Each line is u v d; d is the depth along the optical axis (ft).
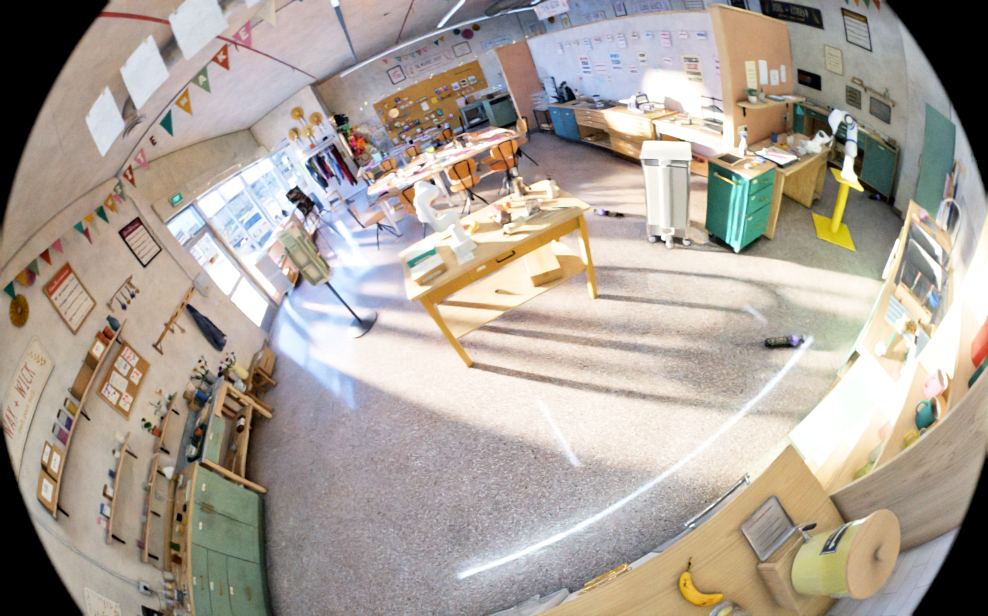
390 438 7.467
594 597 1.978
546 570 4.430
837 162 7.569
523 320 8.608
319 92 21.746
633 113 10.795
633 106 10.599
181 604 2.206
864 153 5.455
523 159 17.061
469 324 7.762
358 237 17.773
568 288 8.826
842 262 5.496
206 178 11.321
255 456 8.606
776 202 6.282
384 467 6.940
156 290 6.922
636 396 6.097
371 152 27.947
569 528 4.846
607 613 1.829
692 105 9.004
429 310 6.596
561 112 15.674
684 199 6.936
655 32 7.716
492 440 6.591
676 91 9.231
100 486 2.122
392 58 22.186
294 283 16.286
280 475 7.703
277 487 7.416
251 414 9.584
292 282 16.093
